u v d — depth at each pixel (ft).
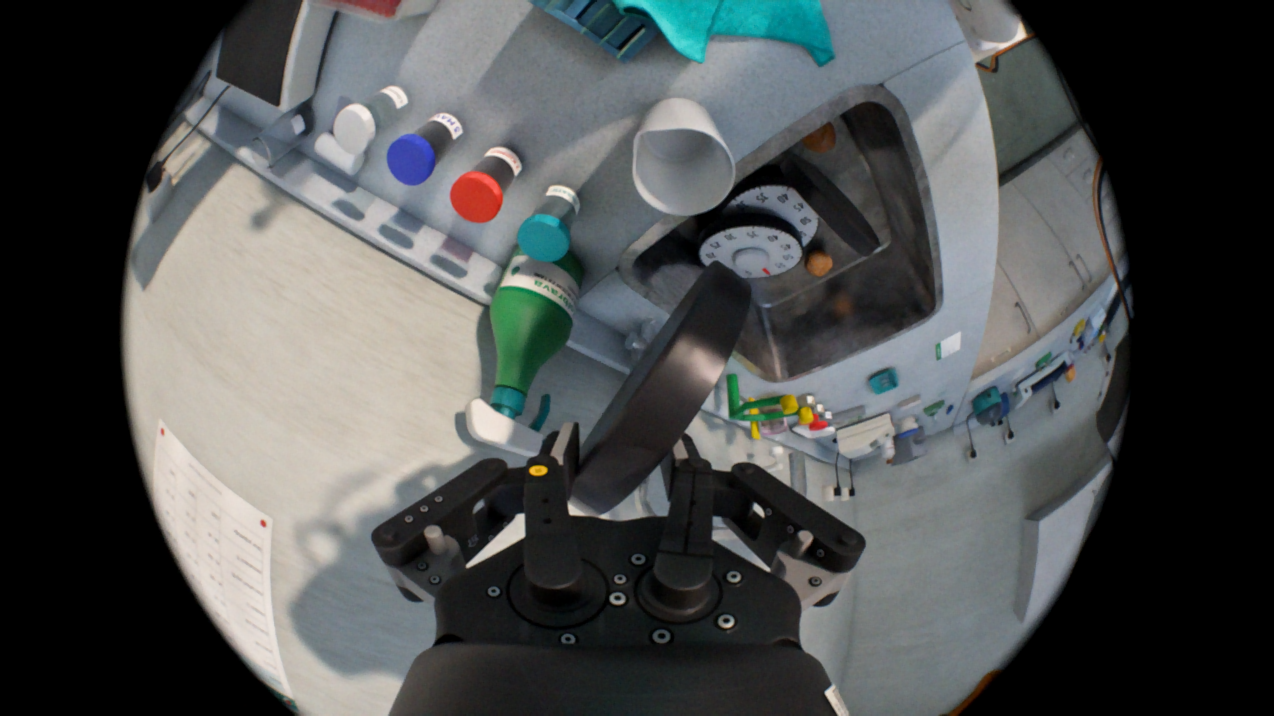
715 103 0.719
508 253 1.277
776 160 1.393
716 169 0.741
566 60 0.639
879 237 1.636
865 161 1.244
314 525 0.505
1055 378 1.334
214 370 0.363
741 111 0.725
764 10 0.447
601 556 0.210
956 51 0.257
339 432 0.711
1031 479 1.375
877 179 1.250
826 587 0.169
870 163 1.194
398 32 0.460
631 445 0.400
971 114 0.407
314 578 0.400
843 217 1.005
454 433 1.012
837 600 2.632
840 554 0.176
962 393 2.163
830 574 0.176
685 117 0.584
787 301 2.253
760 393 2.211
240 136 0.391
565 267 1.186
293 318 0.687
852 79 0.541
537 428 0.939
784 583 0.166
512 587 0.166
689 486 0.283
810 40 0.465
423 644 0.527
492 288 1.265
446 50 0.563
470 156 0.893
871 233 1.151
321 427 0.667
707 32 0.535
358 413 0.786
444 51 0.565
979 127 0.422
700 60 0.583
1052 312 1.168
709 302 0.452
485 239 1.214
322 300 0.795
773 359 2.090
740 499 0.320
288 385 0.615
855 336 1.690
